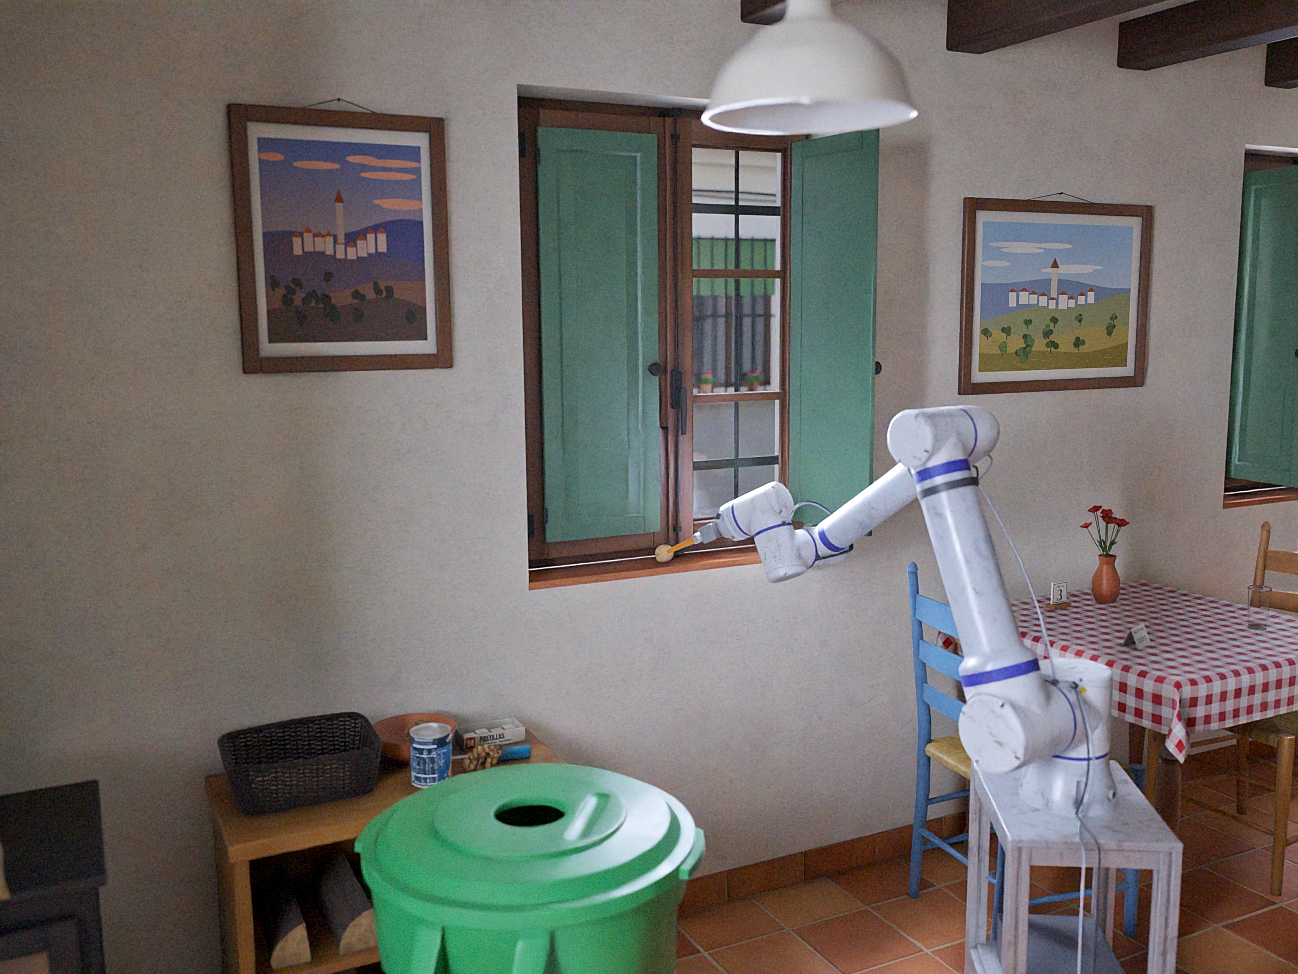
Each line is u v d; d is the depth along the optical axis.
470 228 2.719
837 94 1.549
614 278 2.977
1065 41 3.436
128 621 2.499
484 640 2.862
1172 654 3.002
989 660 2.329
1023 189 3.435
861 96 1.554
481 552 2.830
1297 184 3.744
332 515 2.660
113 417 2.434
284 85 2.501
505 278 2.770
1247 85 3.794
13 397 2.350
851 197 2.978
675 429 3.113
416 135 2.625
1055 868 3.459
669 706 3.118
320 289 2.574
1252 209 3.907
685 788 3.172
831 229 3.051
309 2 2.503
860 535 2.848
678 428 3.116
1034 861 2.318
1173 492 3.880
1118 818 2.403
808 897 3.301
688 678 3.134
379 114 2.573
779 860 3.335
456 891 1.854
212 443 2.526
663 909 1.959
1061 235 3.507
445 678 2.831
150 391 2.458
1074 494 3.685
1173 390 3.820
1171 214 3.718
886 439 3.327
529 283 2.895
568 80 2.778
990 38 3.113
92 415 2.416
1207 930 3.111
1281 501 4.127
